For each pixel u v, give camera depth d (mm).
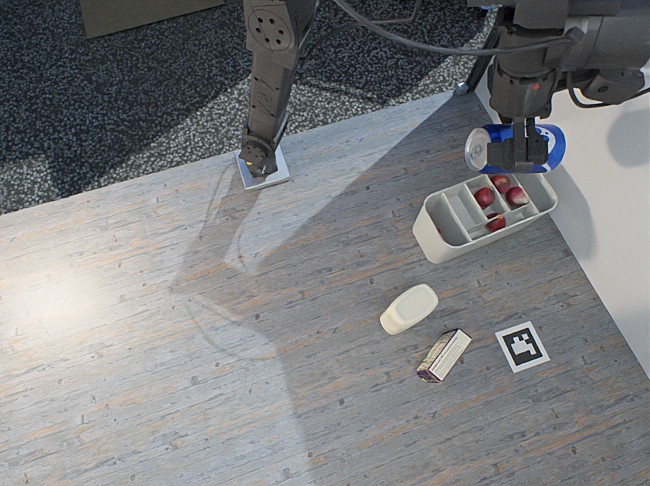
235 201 745
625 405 613
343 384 625
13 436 598
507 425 603
